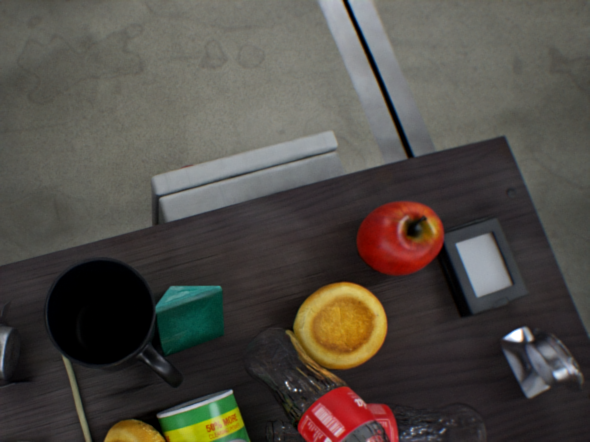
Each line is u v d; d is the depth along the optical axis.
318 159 0.501
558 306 0.445
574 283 1.106
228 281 0.450
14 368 0.421
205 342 0.441
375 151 1.157
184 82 1.187
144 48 1.202
